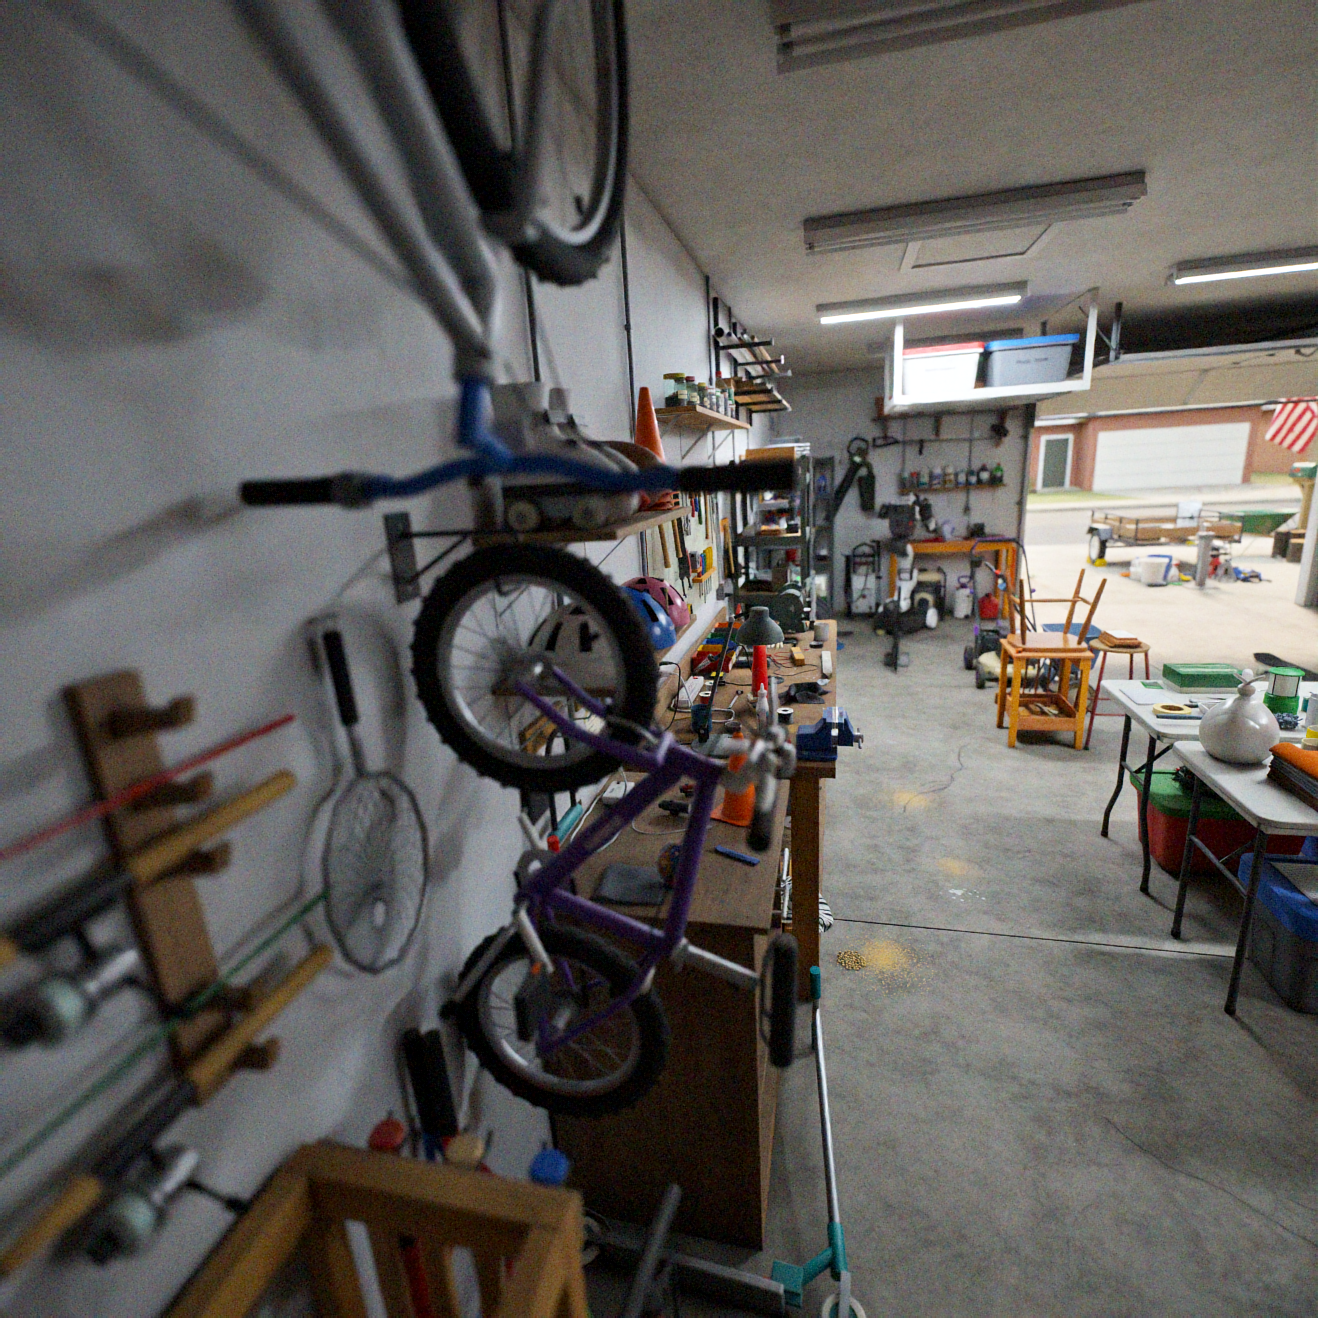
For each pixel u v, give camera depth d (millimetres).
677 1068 1575
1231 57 1838
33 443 606
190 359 752
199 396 763
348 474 752
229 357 800
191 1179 682
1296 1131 1867
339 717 944
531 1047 1616
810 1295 1569
